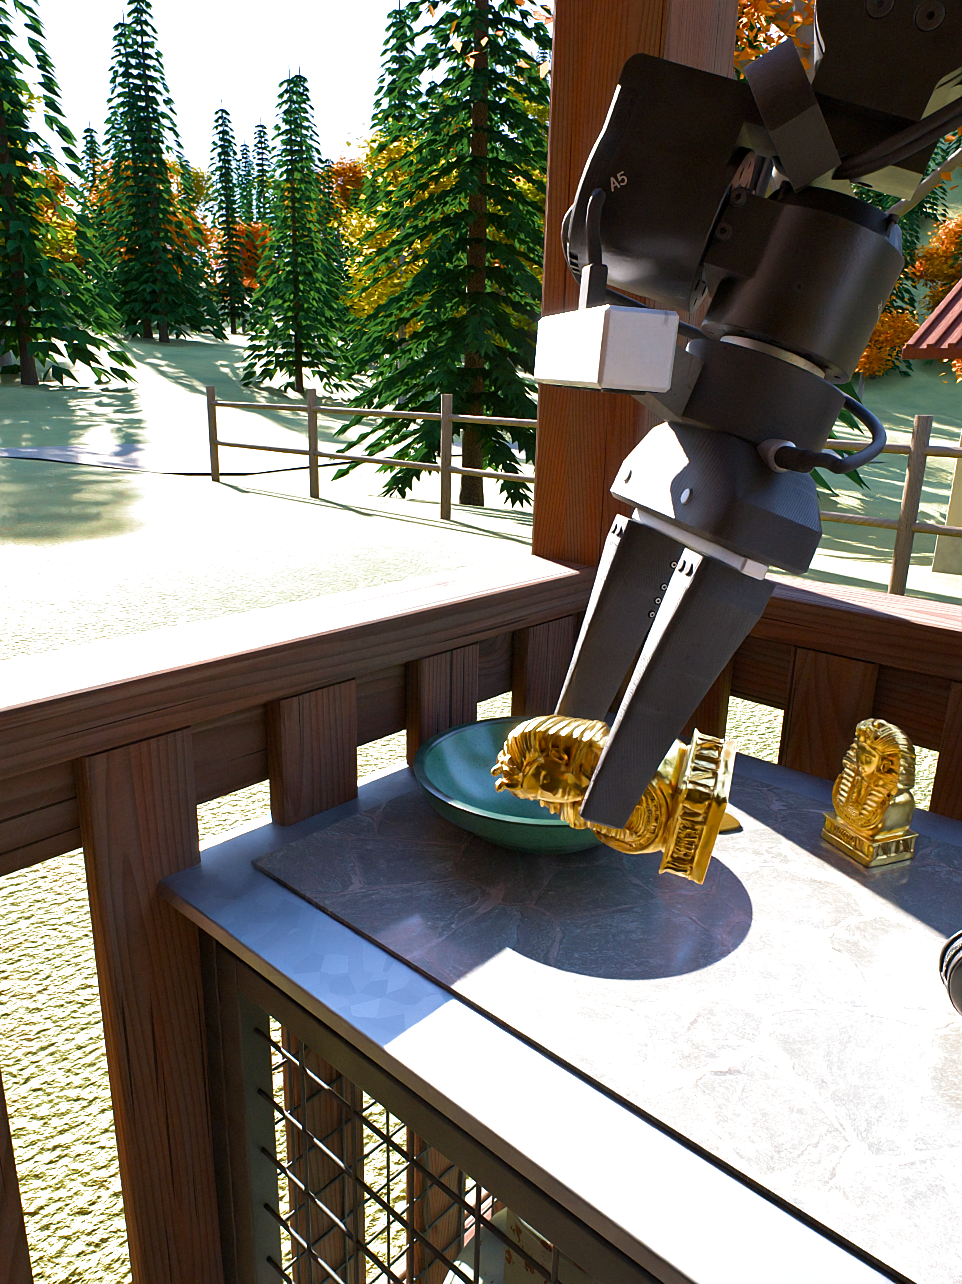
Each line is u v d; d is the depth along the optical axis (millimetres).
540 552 907
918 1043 436
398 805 664
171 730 555
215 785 608
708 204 311
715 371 318
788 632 761
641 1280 374
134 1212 608
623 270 337
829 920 535
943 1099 402
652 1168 367
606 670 395
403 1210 835
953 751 693
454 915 531
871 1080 412
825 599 755
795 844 622
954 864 601
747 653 817
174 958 587
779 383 310
